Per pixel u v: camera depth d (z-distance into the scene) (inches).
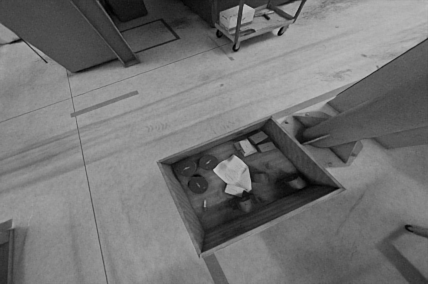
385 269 27.73
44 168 44.07
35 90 60.43
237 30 48.83
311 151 38.04
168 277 30.21
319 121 35.83
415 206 31.53
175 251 32.03
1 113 56.32
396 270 27.53
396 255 28.43
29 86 61.95
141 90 54.66
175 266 30.89
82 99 55.51
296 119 42.50
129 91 55.02
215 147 36.05
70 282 31.37
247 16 54.37
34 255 34.24
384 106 20.67
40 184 41.93
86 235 35.05
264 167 32.83
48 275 32.29
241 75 53.22
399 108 19.16
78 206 38.21
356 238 30.11
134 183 39.49
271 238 31.44
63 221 36.94
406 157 35.96
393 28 56.54
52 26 45.84
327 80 48.56
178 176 33.77
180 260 31.25
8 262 33.42
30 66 68.38
